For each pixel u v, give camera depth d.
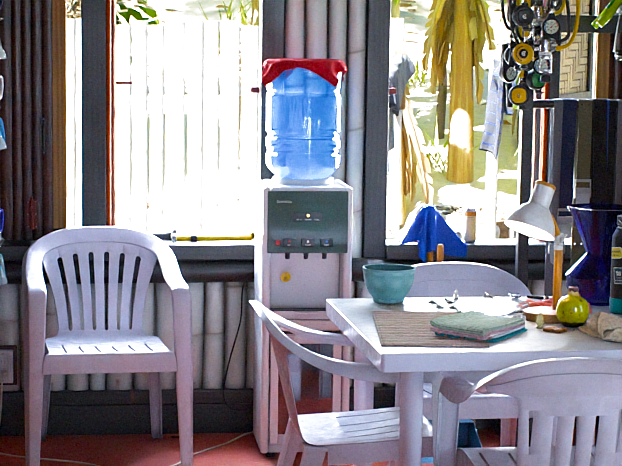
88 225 6.778
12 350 6.795
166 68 8.918
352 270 6.868
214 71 8.938
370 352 4.917
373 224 6.906
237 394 6.925
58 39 6.771
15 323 6.811
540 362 4.444
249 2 14.997
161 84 8.919
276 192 6.432
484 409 5.634
